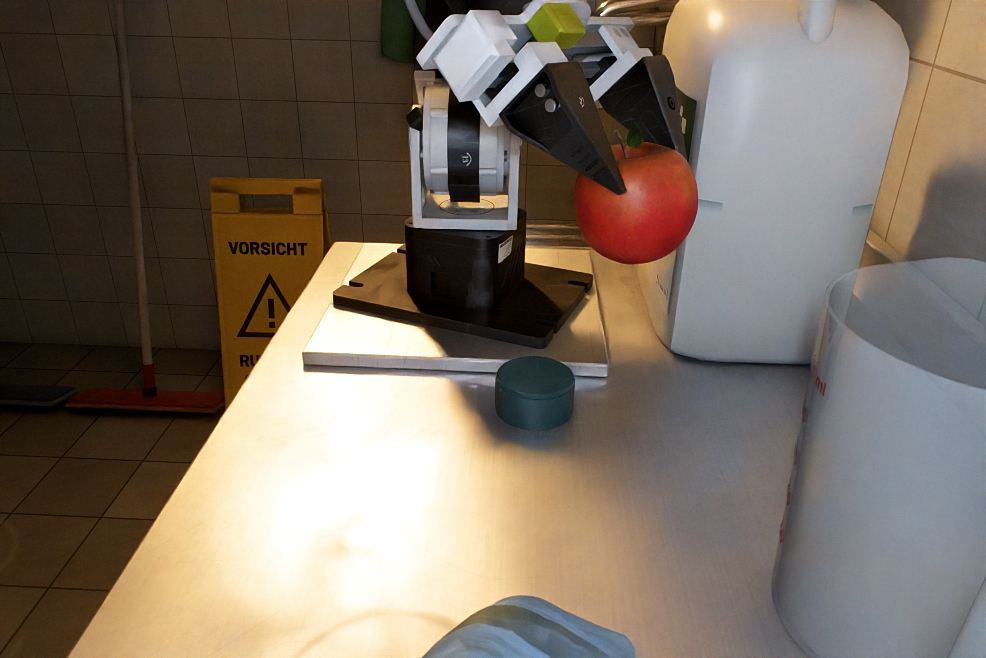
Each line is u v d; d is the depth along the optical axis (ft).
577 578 1.183
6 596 4.719
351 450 1.467
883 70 1.472
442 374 1.728
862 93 1.487
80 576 4.875
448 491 1.363
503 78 1.102
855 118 1.509
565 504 1.337
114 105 6.472
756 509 1.333
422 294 1.931
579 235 5.113
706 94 1.541
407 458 1.448
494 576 1.184
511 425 1.551
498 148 1.693
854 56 1.465
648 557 1.225
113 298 7.339
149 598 1.134
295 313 1.995
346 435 1.511
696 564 1.213
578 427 1.549
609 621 1.109
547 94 1.078
